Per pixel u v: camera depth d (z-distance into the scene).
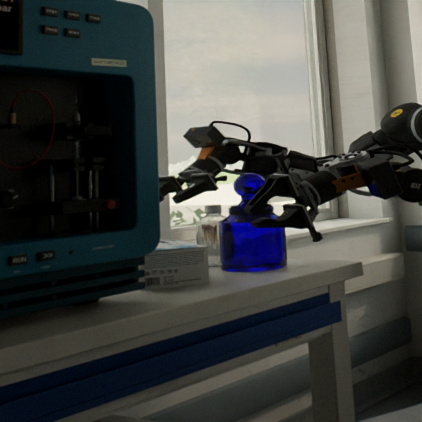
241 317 1.156
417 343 3.181
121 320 0.955
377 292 3.058
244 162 1.662
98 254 1.018
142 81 1.134
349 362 1.362
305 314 1.245
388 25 3.442
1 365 0.819
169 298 1.096
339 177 1.203
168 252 1.204
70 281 1.015
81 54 1.052
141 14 1.155
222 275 1.304
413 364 3.175
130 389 0.943
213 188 1.516
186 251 1.216
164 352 1.023
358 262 1.403
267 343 1.159
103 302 1.087
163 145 2.260
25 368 0.862
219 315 1.122
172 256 1.205
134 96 1.117
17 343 0.846
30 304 0.949
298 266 1.375
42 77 1.063
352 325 2.881
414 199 1.234
